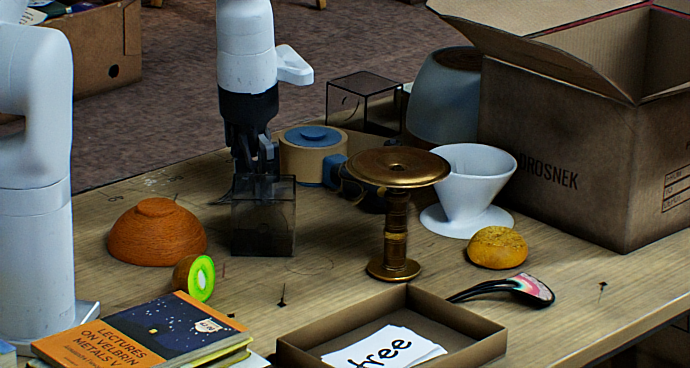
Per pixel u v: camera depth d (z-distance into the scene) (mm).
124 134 4389
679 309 1959
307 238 2072
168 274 1968
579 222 2088
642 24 2361
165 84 4755
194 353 1681
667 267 2025
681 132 2056
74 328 1714
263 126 2086
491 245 2000
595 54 2307
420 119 2258
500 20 2203
